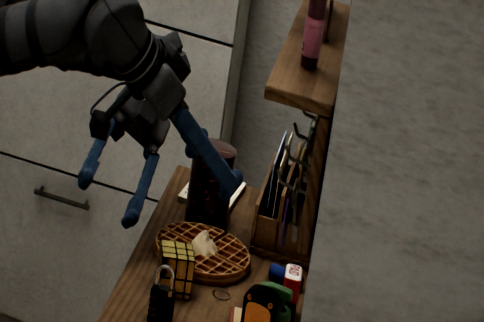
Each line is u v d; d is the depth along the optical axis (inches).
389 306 58.11
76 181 148.40
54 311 152.51
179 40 101.33
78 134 147.09
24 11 75.53
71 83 145.87
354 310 58.41
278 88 57.17
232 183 78.03
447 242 57.02
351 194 57.23
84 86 145.70
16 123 148.00
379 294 58.06
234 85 148.69
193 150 82.44
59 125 147.21
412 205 56.90
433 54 55.28
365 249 57.69
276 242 102.06
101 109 145.99
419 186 56.66
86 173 95.06
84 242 149.92
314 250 58.08
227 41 141.96
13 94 147.27
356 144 56.70
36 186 149.33
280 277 99.22
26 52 75.40
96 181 148.59
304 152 63.64
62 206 149.36
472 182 56.25
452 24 54.86
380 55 55.66
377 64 55.77
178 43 101.04
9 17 75.57
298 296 94.19
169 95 76.01
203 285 96.98
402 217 57.10
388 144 56.47
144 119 97.54
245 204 109.45
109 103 145.68
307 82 58.47
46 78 146.21
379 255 57.65
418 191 56.72
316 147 57.43
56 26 74.59
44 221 150.14
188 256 94.40
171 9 142.15
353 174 57.02
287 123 153.40
